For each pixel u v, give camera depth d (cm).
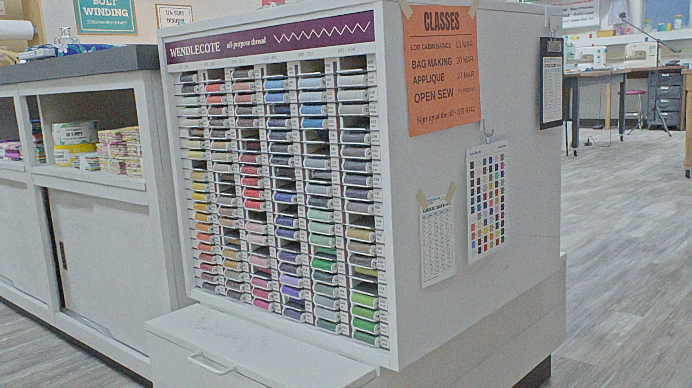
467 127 106.6
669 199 361.3
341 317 107.3
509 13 114.1
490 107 111.9
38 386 173.5
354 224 101.1
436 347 105.4
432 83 97.1
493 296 119.3
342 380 96.1
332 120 100.0
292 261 112.2
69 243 184.4
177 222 138.6
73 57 146.5
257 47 107.6
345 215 102.0
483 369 127.5
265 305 120.4
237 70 115.6
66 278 191.2
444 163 102.1
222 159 121.3
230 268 126.4
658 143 611.5
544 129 129.9
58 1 490.7
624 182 421.0
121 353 162.8
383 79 88.9
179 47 124.1
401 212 94.3
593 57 808.0
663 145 594.8
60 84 158.2
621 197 374.3
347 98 95.5
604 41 782.5
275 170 112.9
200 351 110.9
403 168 93.7
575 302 212.0
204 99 123.5
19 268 213.8
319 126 100.9
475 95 107.0
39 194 185.7
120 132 150.3
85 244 176.4
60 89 158.8
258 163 114.2
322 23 96.0
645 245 273.3
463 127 105.6
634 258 256.0
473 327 122.8
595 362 168.4
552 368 166.4
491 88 111.6
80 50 174.1
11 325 221.5
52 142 188.6
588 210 345.7
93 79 145.1
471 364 123.5
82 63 143.8
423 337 102.0
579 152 580.5
